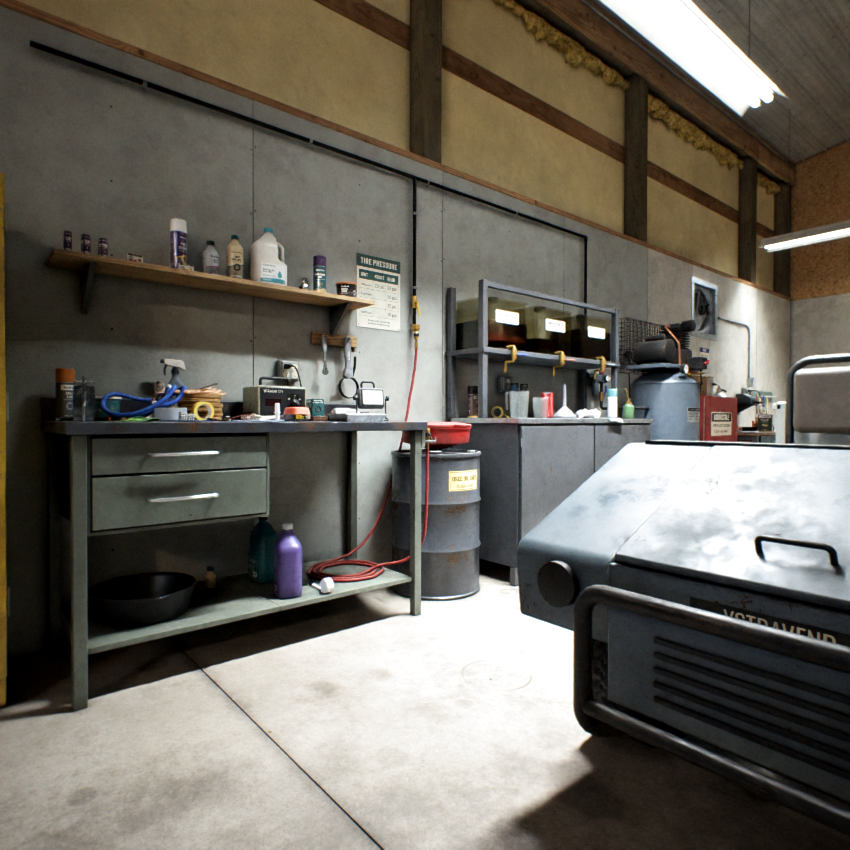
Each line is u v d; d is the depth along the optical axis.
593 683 1.542
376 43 3.377
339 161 3.047
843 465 1.260
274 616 2.635
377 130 3.388
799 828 1.274
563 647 2.285
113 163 2.361
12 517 2.157
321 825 1.280
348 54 3.255
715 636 1.069
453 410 3.514
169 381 2.433
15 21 2.147
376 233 3.205
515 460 3.118
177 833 1.254
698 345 5.706
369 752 1.561
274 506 2.832
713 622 0.968
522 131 4.214
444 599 2.864
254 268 2.612
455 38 3.779
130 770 1.478
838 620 0.921
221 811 1.324
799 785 1.424
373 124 3.370
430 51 3.456
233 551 2.702
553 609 1.362
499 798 1.373
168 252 2.502
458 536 2.890
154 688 1.928
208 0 2.752
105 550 2.358
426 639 2.364
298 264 2.901
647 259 5.065
